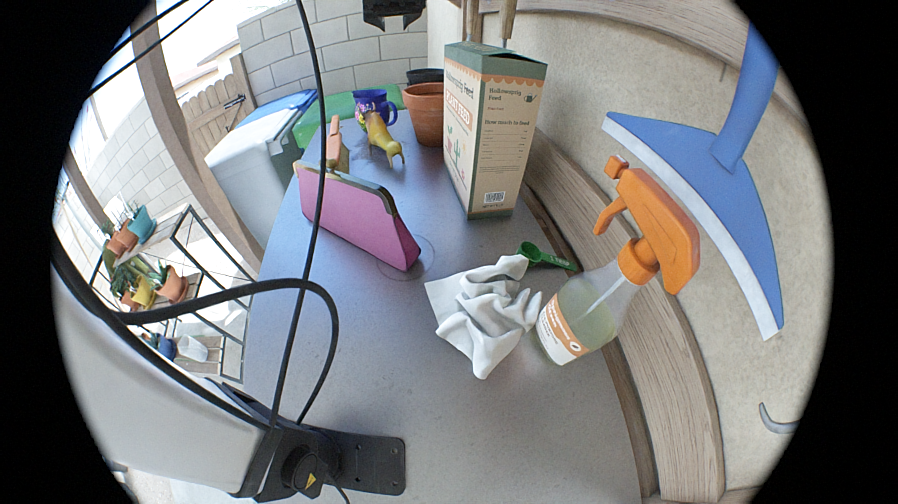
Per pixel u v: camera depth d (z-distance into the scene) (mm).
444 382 252
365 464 183
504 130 273
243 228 921
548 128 395
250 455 69
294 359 258
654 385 194
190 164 521
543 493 164
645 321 221
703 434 98
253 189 878
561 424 214
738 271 78
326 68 1191
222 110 1058
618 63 182
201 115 983
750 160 68
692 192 112
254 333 272
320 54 1089
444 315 298
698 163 97
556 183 375
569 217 360
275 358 255
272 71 1049
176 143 426
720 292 129
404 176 477
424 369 261
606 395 228
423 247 366
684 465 104
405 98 453
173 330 963
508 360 266
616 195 277
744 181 60
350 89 1381
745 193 62
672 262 102
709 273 144
